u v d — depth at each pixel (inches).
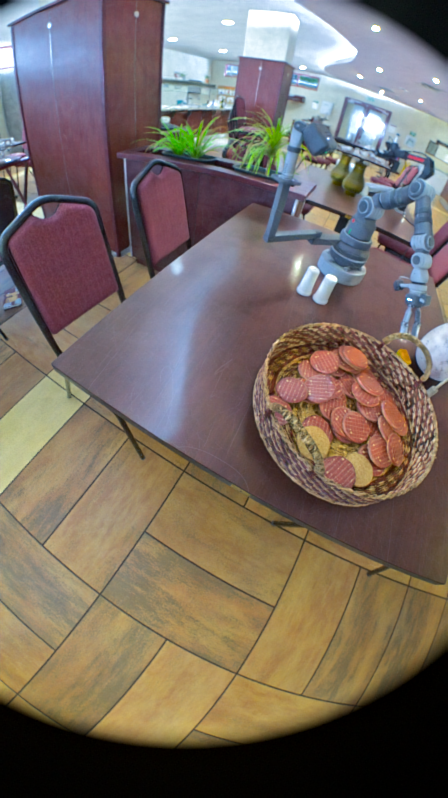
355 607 30.23
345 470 16.76
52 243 30.61
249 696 22.09
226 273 32.00
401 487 15.66
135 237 74.79
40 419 48.68
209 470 17.60
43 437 46.50
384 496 13.63
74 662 24.31
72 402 51.59
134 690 22.47
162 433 18.92
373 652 24.44
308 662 25.15
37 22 35.99
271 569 35.15
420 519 14.98
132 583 33.14
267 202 49.05
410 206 180.07
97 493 41.31
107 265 39.02
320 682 22.48
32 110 58.95
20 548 34.17
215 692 22.76
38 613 28.34
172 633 28.81
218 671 25.09
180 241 52.47
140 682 23.45
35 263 29.82
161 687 23.13
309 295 30.52
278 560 36.02
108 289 40.88
